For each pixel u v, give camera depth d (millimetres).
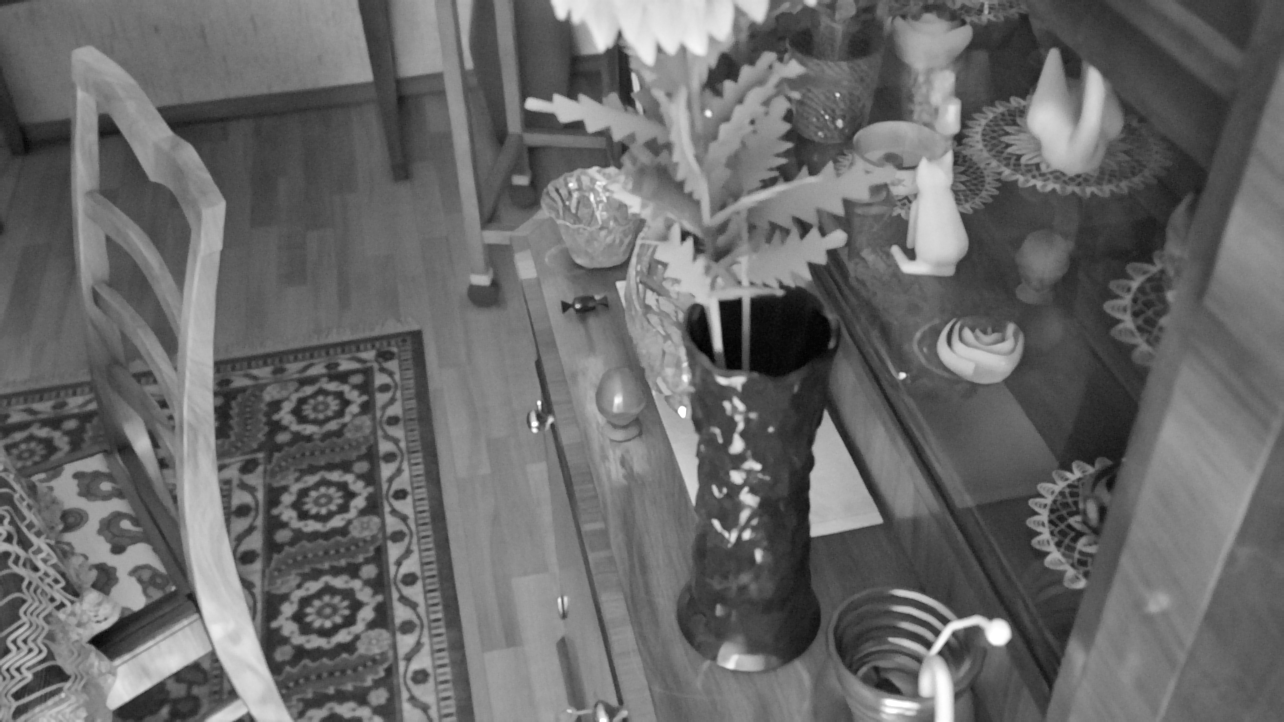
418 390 2542
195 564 1454
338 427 2462
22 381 2603
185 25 3284
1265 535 493
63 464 1699
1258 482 492
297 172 3224
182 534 1447
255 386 2565
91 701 1301
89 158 1515
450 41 2354
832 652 839
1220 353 502
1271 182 455
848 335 1068
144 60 3317
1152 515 571
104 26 3240
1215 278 497
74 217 1553
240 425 2475
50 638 1367
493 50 3083
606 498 1058
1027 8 671
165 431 1523
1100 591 639
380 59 2957
